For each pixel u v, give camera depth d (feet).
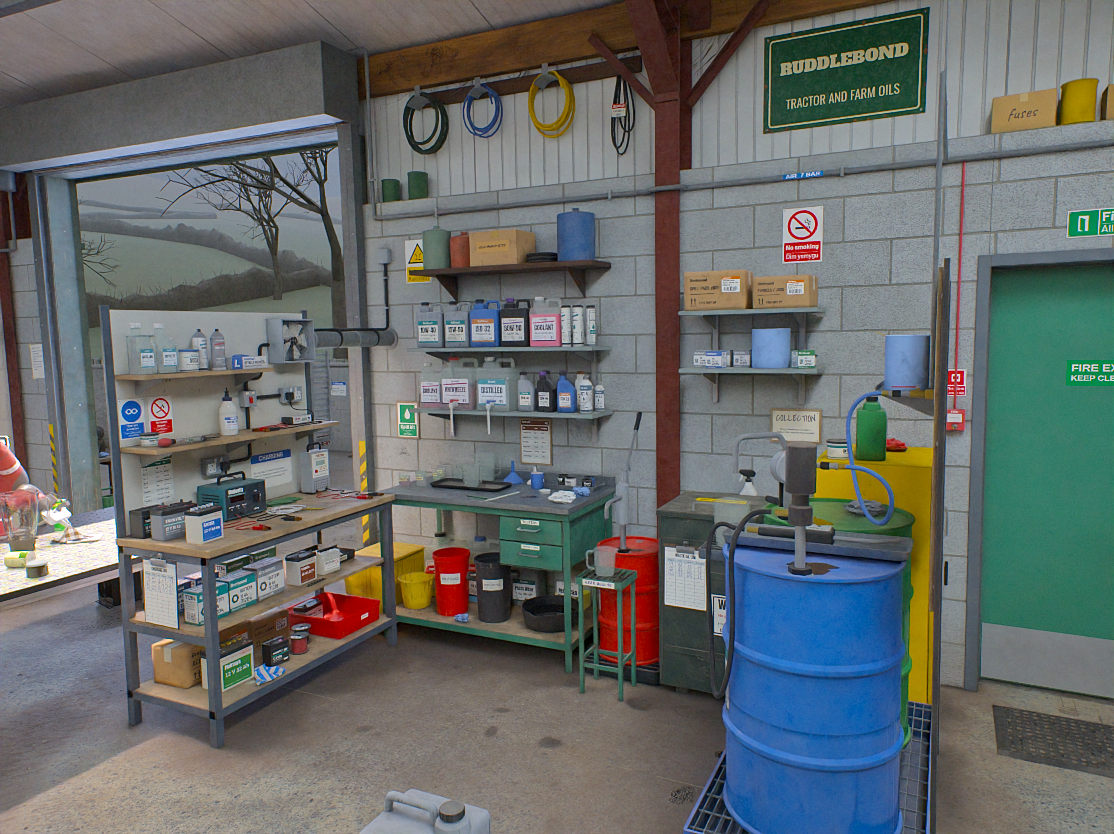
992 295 12.946
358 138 17.457
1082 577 12.800
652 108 14.826
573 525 14.218
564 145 16.069
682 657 13.036
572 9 15.522
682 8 14.572
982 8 12.739
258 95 17.211
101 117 19.419
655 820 9.816
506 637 14.522
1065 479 12.763
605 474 15.678
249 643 12.725
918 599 11.416
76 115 19.799
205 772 11.125
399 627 16.358
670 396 14.774
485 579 14.931
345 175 17.425
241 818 10.054
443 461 17.351
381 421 17.990
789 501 10.291
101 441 41.760
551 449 16.122
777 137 14.261
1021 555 13.136
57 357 22.787
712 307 13.441
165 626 11.910
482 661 14.587
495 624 14.974
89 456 23.521
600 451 15.677
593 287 15.397
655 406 15.081
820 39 13.794
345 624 14.396
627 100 15.211
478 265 15.470
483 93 16.679
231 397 13.543
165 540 12.037
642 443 15.271
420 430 17.540
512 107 16.494
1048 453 12.827
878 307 13.206
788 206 13.672
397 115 17.752
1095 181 11.781
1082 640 12.886
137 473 12.522
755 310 13.063
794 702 8.057
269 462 14.909
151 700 12.294
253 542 12.121
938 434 7.101
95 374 43.665
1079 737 11.617
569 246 14.661
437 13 16.066
